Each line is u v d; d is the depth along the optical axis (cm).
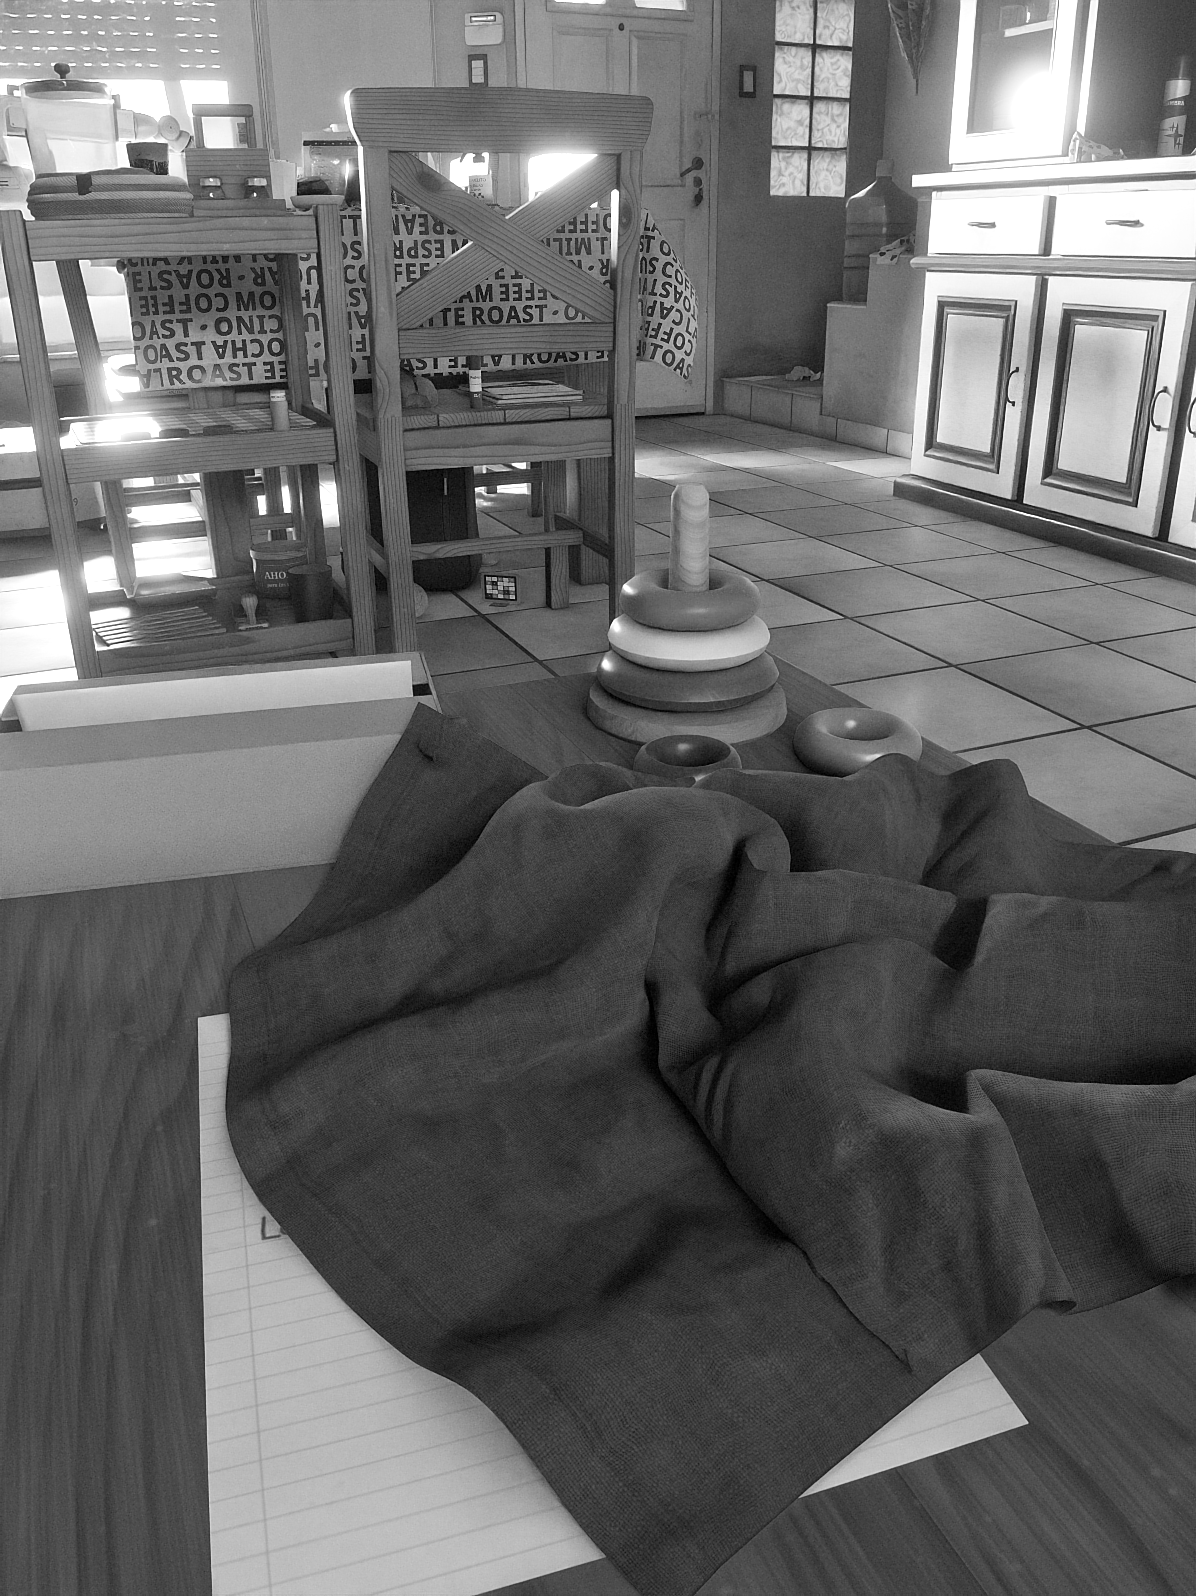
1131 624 242.8
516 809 44.6
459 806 55.8
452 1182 35.5
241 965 45.9
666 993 40.6
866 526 328.1
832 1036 35.1
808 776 49.1
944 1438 28.3
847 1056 34.6
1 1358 30.6
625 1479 26.9
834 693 76.2
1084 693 205.5
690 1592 24.9
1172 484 275.7
